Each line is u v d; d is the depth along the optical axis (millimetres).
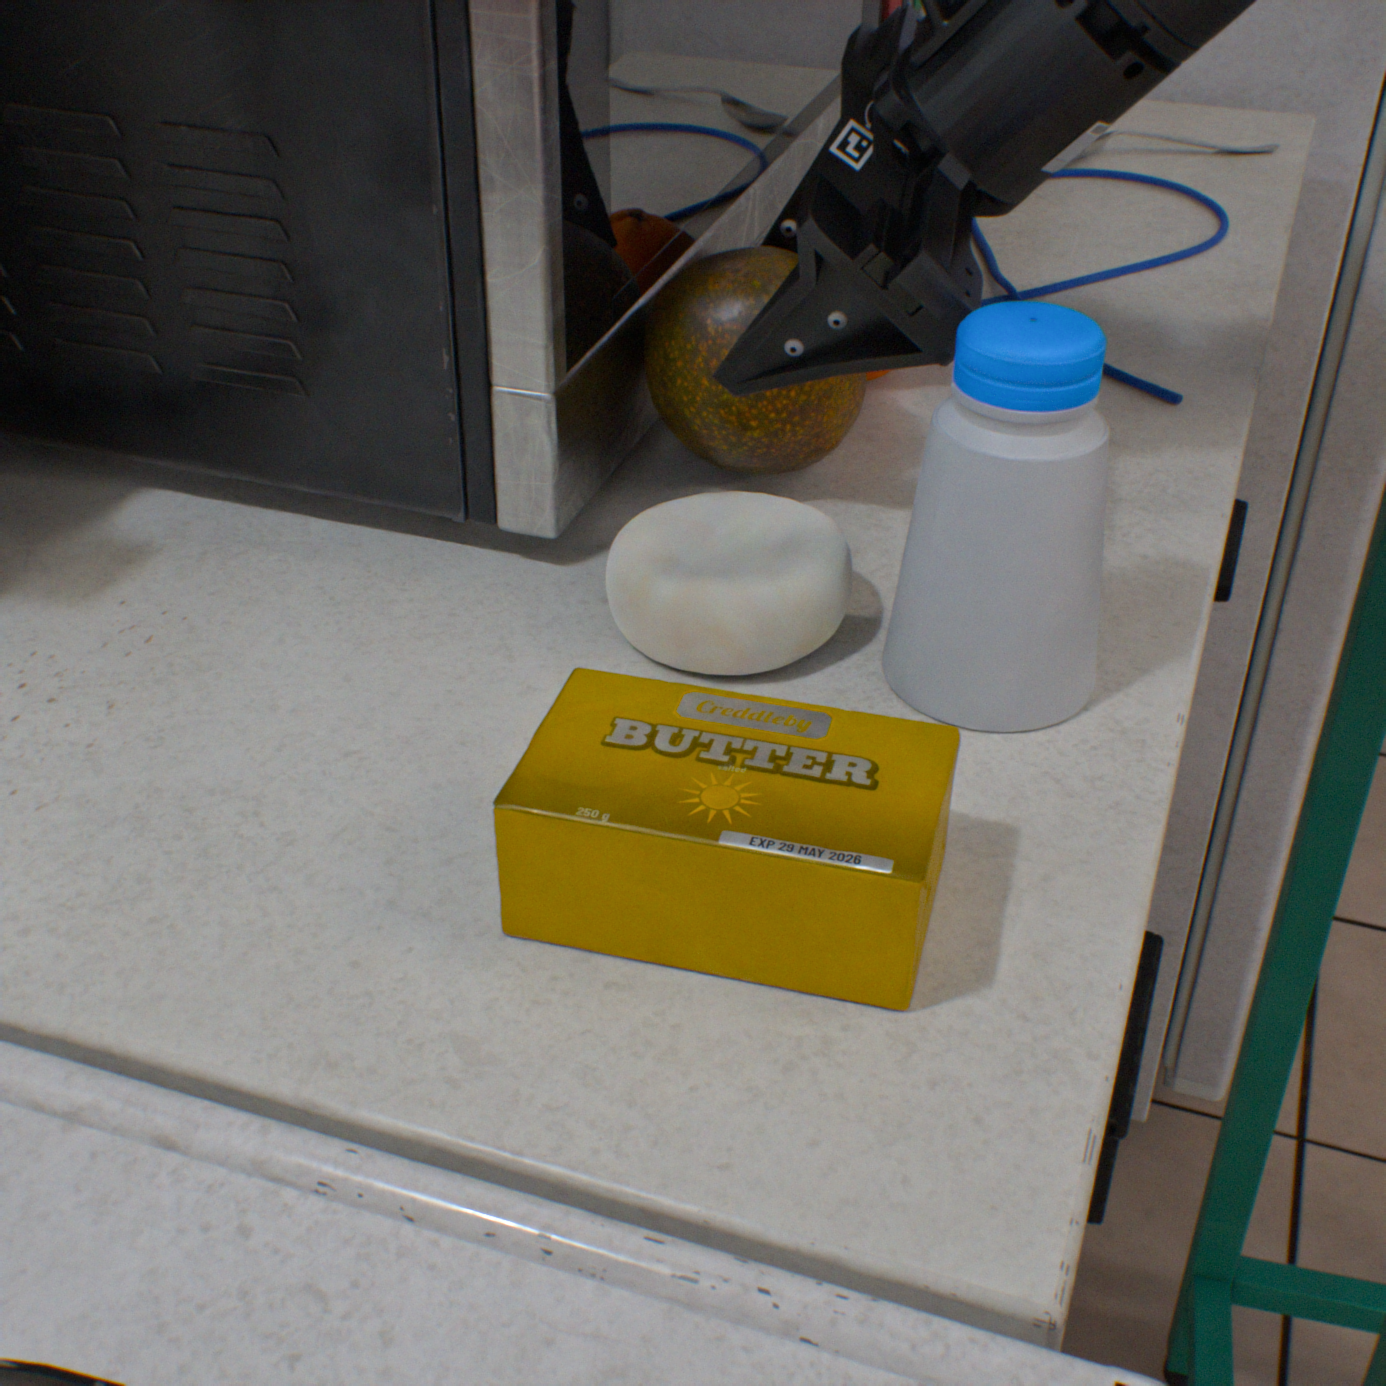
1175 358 715
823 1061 390
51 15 517
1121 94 498
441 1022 399
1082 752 488
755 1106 379
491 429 545
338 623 541
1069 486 462
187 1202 359
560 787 406
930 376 698
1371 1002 1713
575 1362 329
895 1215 355
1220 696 1297
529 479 547
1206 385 693
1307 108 1071
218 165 525
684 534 532
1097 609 494
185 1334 334
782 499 546
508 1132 372
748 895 395
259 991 407
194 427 580
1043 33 488
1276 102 1074
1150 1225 1488
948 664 489
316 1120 381
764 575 505
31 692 508
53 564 569
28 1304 339
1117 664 526
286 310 542
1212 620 1267
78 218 551
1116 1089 581
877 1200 359
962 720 495
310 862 446
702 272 573
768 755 417
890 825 396
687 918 403
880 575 568
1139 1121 1541
